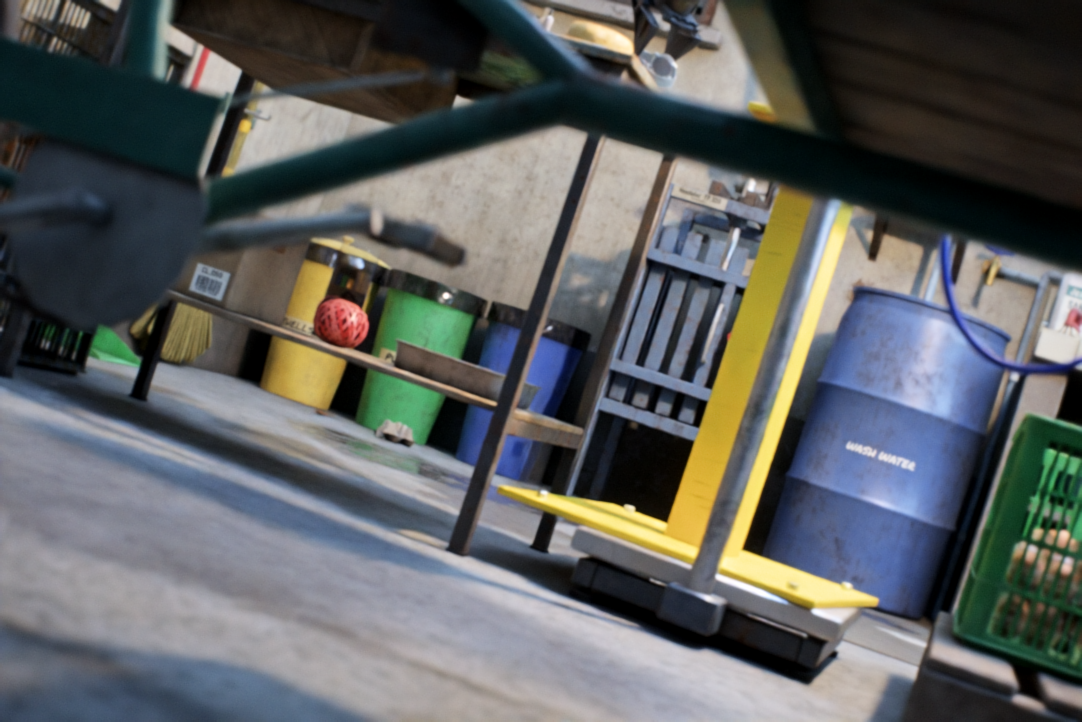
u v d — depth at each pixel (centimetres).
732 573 213.6
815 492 389.8
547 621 189.8
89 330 296.0
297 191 110.5
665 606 208.5
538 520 329.3
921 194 97.6
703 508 237.5
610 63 226.7
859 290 401.2
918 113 121.6
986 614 190.5
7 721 82.4
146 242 109.3
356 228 118.6
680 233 445.0
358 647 136.3
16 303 111.6
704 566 208.8
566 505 233.9
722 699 173.7
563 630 186.8
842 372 394.0
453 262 126.5
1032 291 426.8
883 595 382.0
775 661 223.2
